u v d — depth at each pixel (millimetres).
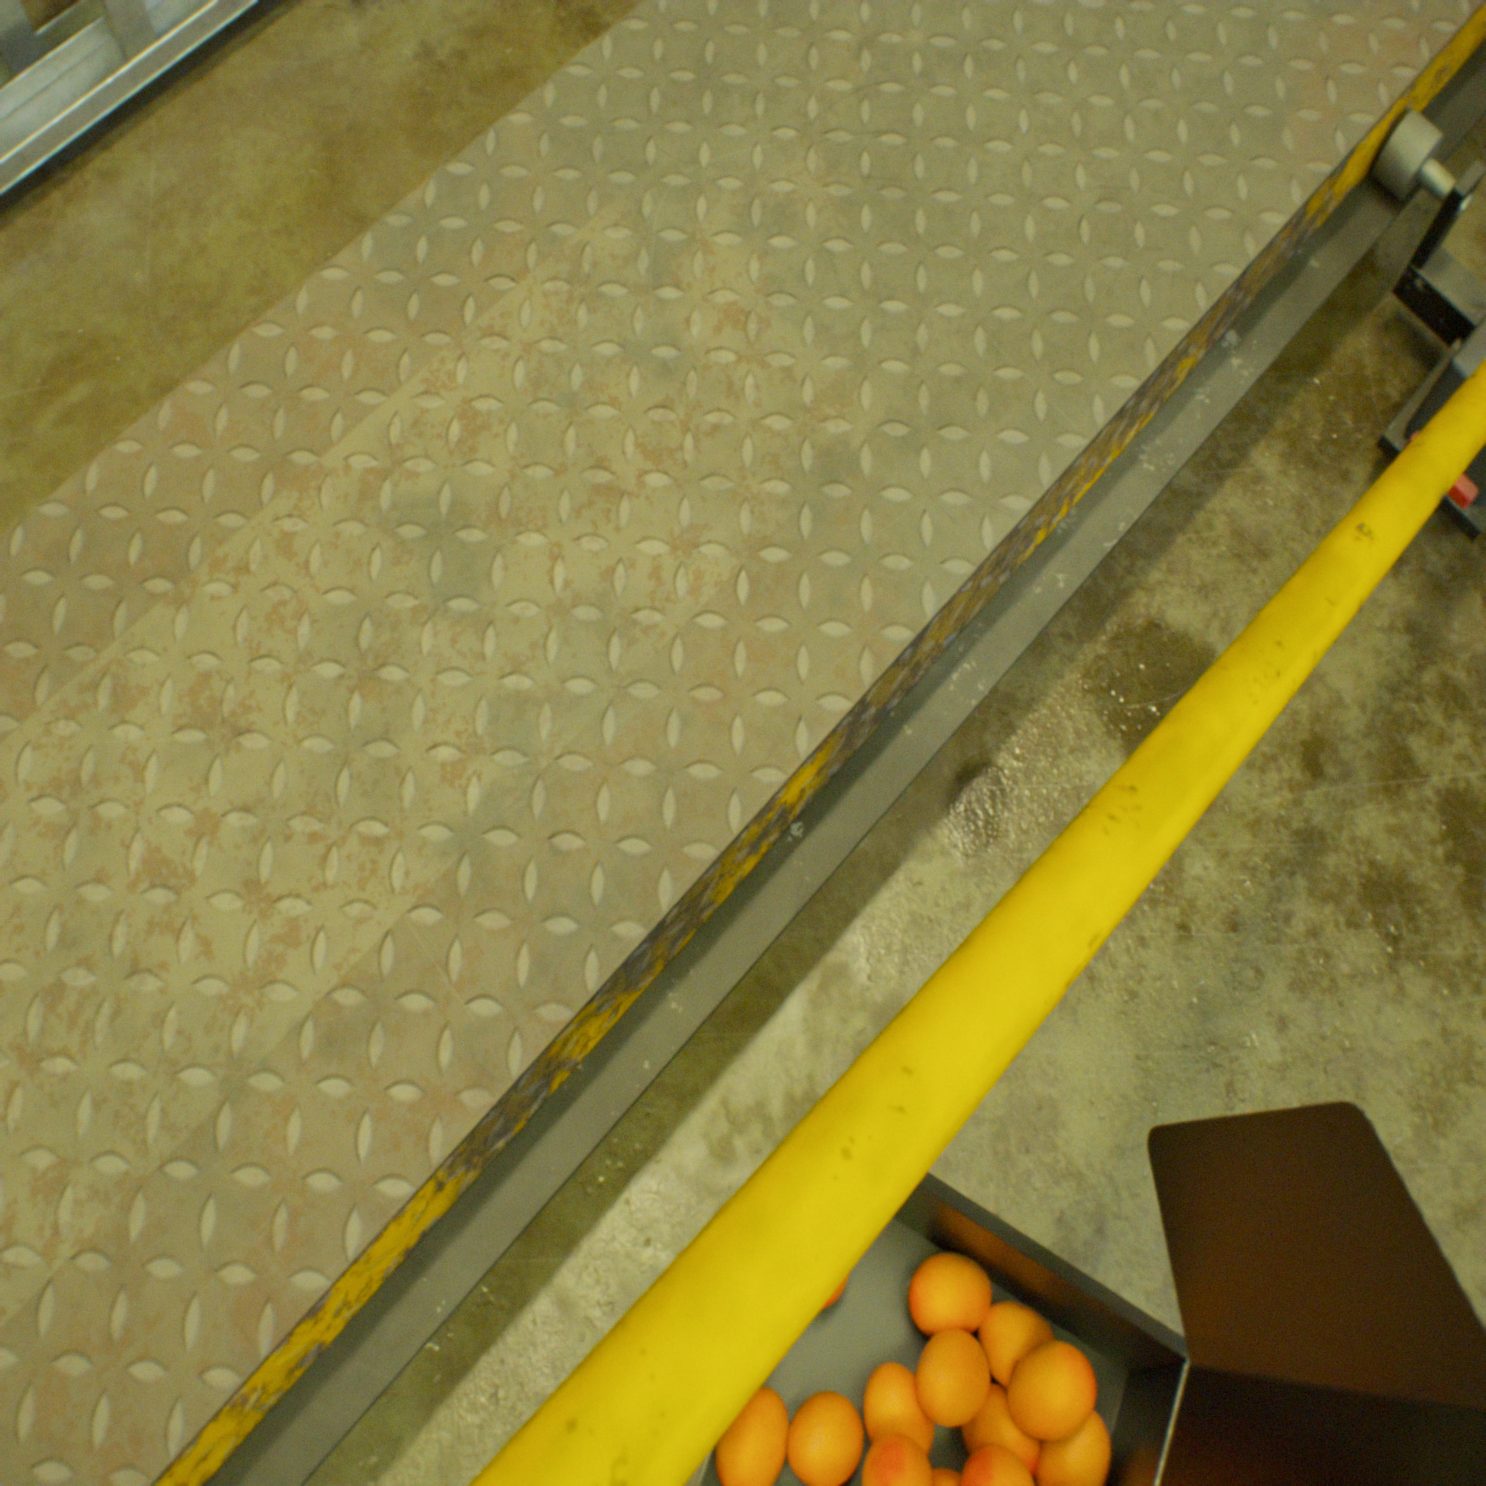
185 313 1136
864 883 960
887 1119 270
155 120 1212
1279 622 445
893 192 956
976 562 850
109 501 865
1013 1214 881
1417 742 999
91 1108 730
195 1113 730
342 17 1256
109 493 867
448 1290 775
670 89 990
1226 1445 681
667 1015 831
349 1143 724
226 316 1135
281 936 764
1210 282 929
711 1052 918
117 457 877
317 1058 740
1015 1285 835
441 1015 749
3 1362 685
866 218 948
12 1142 724
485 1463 828
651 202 952
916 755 892
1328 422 1099
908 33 1010
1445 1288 545
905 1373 808
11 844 783
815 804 880
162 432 884
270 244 1162
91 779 798
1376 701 1011
